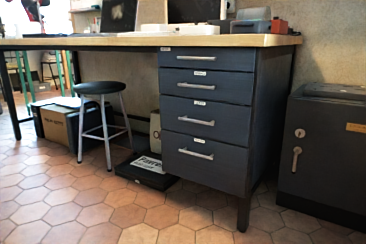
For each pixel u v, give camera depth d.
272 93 1.108
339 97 1.019
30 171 1.575
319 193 1.093
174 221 1.132
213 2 1.378
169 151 1.152
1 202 1.275
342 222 1.091
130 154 1.803
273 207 1.222
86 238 1.038
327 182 1.063
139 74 2.055
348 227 1.083
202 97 0.982
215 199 1.286
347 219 1.076
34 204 1.256
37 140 2.068
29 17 2.413
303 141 1.073
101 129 1.938
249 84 0.867
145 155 1.661
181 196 1.313
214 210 1.208
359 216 1.047
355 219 1.059
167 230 1.078
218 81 0.927
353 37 1.230
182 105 1.045
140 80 2.066
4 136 2.160
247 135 0.920
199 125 1.024
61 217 1.162
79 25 2.300
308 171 1.094
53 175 1.526
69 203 1.262
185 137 1.080
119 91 1.532
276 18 1.005
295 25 1.353
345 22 1.232
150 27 1.347
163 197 1.305
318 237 1.035
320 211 1.131
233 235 1.052
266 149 1.180
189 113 1.036
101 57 2.250
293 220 1.133
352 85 1.166
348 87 1.117
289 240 1.021
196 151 1.067
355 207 1.028
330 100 0.997
